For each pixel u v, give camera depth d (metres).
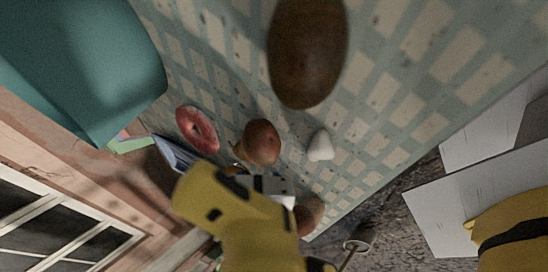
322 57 0.117
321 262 0.153
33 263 1.285
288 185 0.168
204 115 0.254
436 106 0.145
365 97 0.160
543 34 0.099
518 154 0.208
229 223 0.130
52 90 0.160
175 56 0.200
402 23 0.116
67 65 0.159
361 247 1.161
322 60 0.118
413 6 0.109
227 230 0.131
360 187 0.258
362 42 0.131
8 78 0.183
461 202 0.294
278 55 0.121
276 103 0.199
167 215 1.996
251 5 0.138
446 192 0.289
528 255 0.194
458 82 0.129
